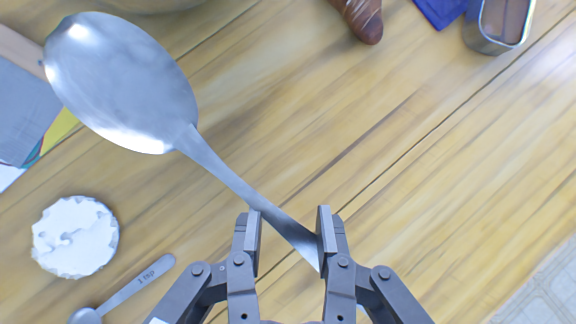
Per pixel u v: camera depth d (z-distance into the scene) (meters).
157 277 0.306
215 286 0.142
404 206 0.335
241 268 0.143
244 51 0.336
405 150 0.342
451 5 0.358
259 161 0.326
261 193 0.323
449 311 0.329
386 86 0.347
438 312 0.328
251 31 0.339
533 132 0.357
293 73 0.338
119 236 0.306
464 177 0.345
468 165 0.346
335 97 0.340
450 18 0.356
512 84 0.361
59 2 0.323
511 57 0.364
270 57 0.338
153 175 0.315
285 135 0.331
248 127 0.328
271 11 0.343
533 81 0.364
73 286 0.298
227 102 0.329
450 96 0.352
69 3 0.324
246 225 0.172
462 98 0.354
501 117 0.356
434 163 0.343
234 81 0.332
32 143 0.303
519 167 0.352
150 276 0.300
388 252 0.329
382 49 0.350
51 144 0.306
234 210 0.319
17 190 0.302
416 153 0.342
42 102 0.307
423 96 0.349
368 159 0.337
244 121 0.328
